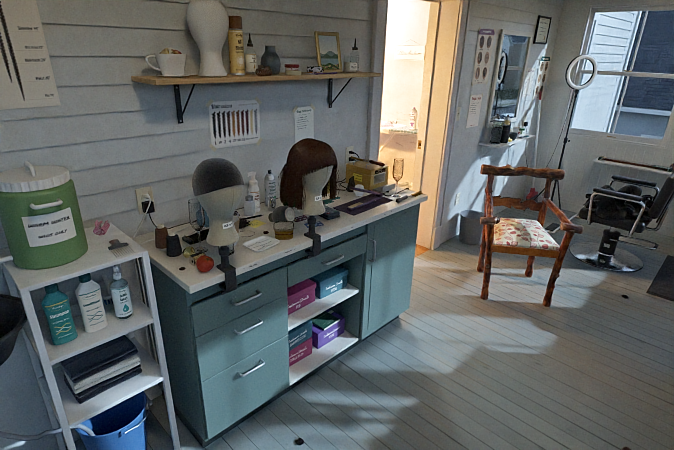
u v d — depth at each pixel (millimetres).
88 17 1495
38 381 1678
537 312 2960
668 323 2877
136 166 1767
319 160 1651
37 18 1393
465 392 2247
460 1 3084
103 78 1582
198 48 1807
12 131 1436
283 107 2222
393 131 4529
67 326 1435
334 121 2519
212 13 1602
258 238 1822
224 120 1990
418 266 3547
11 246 1323
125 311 1560
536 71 4445
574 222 4570
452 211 3979
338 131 2574
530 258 3366
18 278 1296
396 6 4536
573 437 2000
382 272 2419
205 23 1609
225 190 1386
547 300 3005
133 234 1843
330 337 2430
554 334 2732
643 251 3932
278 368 2004
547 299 3004
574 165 4750
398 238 2438
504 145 3867
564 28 4478
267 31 2020
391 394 2221
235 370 1803
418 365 2431
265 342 1887
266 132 2188
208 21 1607
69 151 1576
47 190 1289
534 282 3348
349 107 2573
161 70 1625
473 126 3776
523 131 4339
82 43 1505
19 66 1395
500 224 3159
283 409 2111
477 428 2034
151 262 1679
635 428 2058
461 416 2099
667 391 2291
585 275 3475
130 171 1754
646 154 4258
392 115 4941
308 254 1953
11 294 1524
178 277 1523
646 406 2189
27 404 1729
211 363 1695
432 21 3269
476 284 3296
